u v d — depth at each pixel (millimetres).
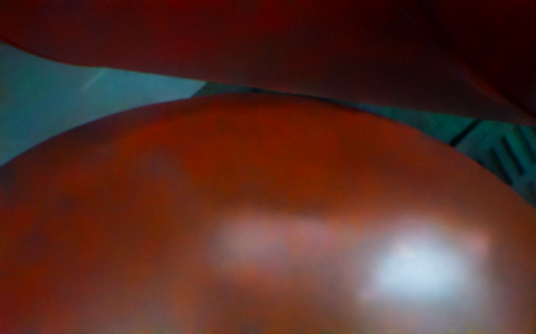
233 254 78
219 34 160
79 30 195
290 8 140
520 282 82
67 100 281
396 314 77
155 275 78
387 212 81
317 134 88
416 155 88
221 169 83
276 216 80
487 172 96
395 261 79
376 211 81
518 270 83
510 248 84
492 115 141
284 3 140
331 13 135
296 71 158
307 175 83
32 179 90
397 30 129
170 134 89
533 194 1507
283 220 80
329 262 78
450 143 1374
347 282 77
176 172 84
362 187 83
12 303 80
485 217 85
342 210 81
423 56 130
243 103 93
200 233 79
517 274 83
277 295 76
